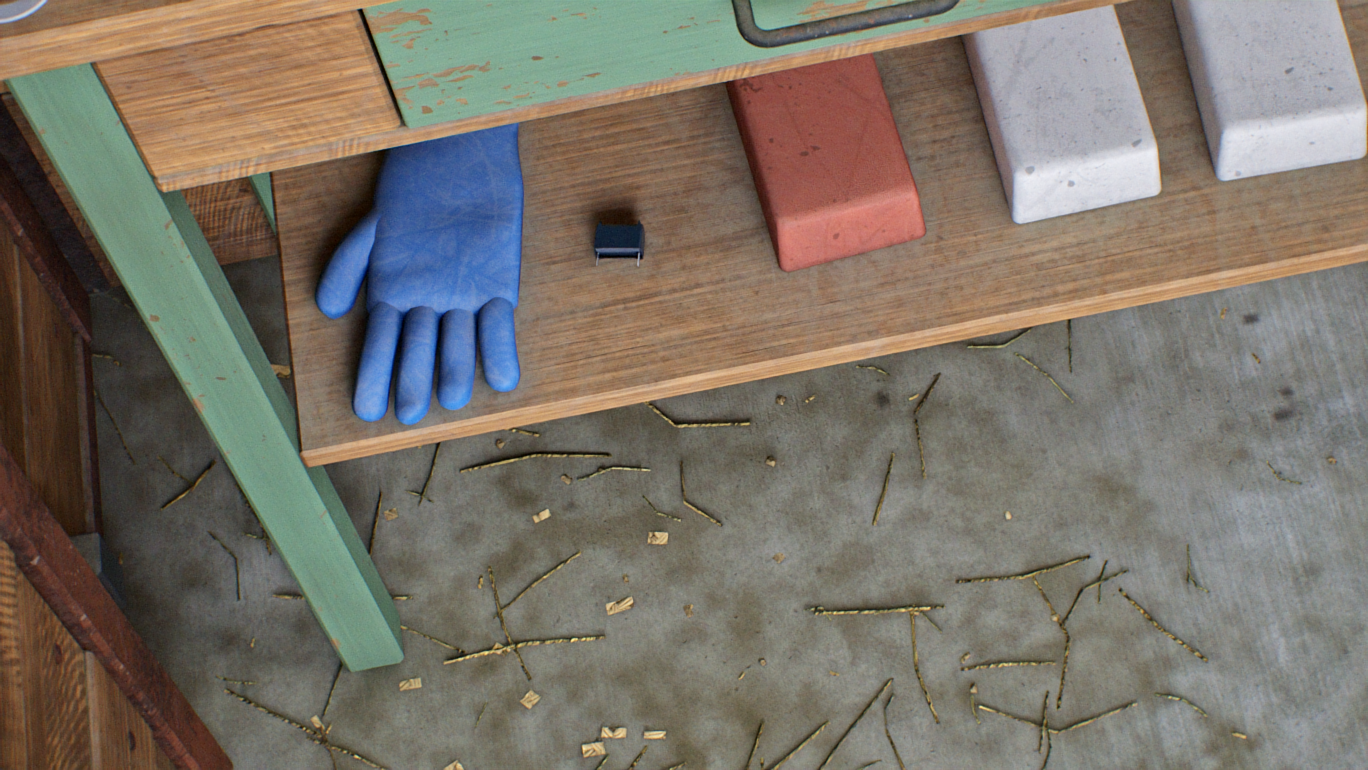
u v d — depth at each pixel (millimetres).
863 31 1596
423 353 1914
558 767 2153
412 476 2285
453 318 1927
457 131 1622
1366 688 2109
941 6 1522
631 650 2192
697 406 2285
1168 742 2107
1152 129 1957
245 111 1575
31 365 2191
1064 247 1922
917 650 2164
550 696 2181
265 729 2196
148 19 1462
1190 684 2126
